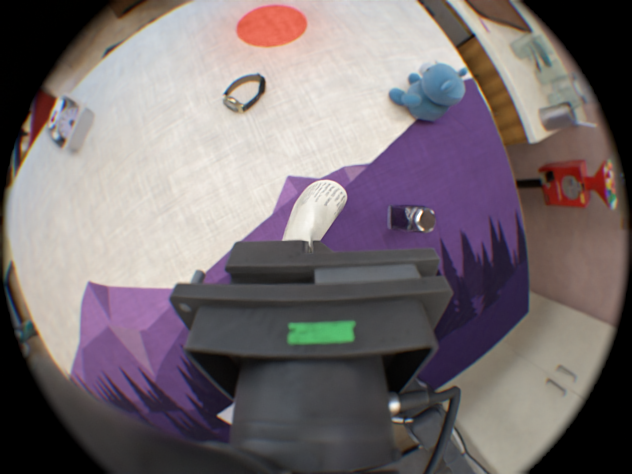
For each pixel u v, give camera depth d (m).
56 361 0.362
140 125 0.342
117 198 0.356
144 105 0.336
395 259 0.088
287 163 0.390
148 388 0.414
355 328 0.068
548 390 0.448
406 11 0.362
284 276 0.095
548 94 0.366
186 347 0.062
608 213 0.367
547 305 0.842
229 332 0.067
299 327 0.069
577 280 0.634
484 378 0.769
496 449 0.400
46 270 0.334
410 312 0.071
